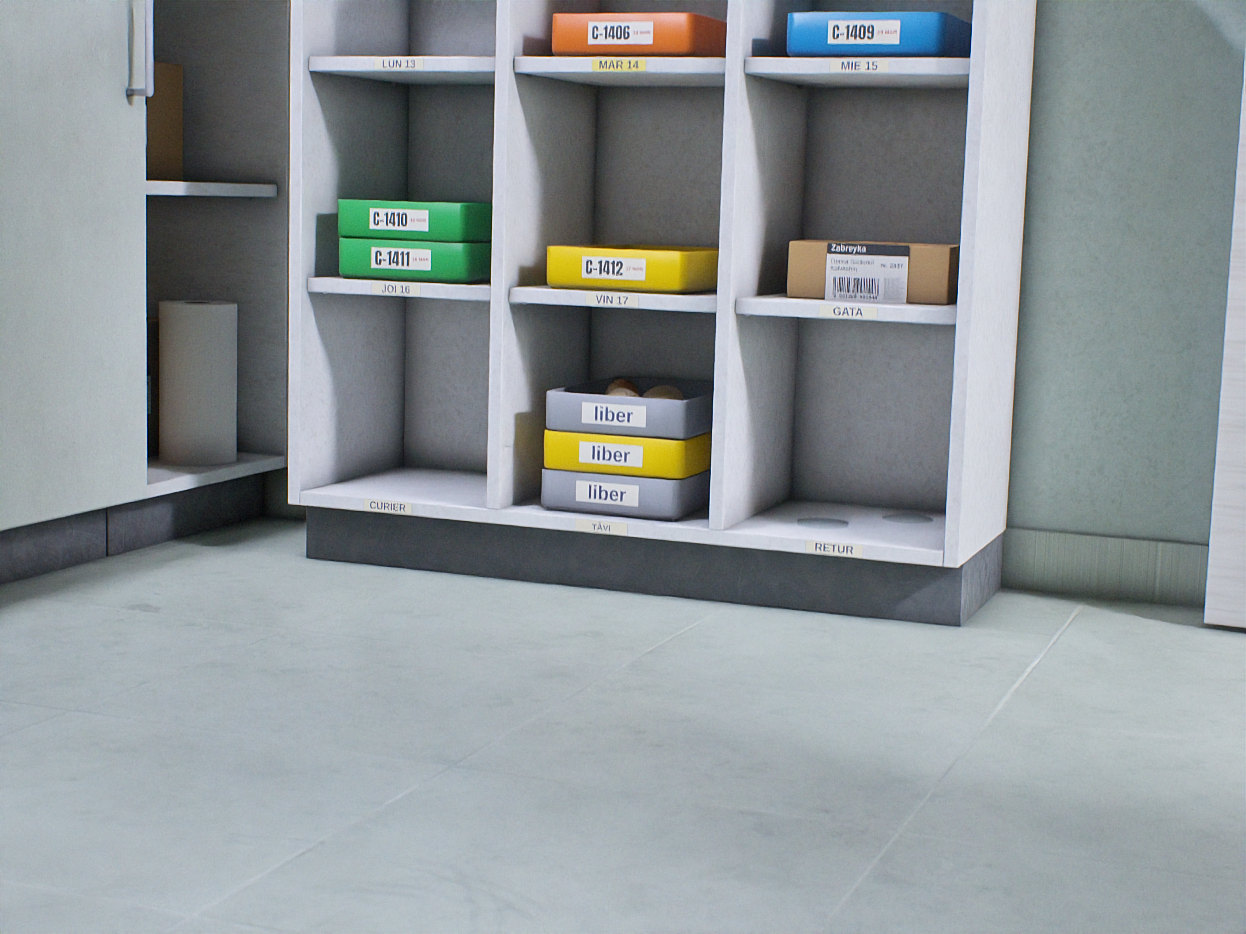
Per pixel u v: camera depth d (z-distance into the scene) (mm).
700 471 2507
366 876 1441
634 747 1799
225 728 1821
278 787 1647
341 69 2528
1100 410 2537
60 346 2399
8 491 2329
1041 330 2552
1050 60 2506
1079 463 2555
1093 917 1401
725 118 2335
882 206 2581
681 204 2681
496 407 2491
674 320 2705
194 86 2933
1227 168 2444
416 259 2531
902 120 2557
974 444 2332
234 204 2932
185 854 1476
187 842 1503
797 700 1985
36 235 2340
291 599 2398
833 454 2646
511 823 1572
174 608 2328
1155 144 2472
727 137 2337
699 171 2666
